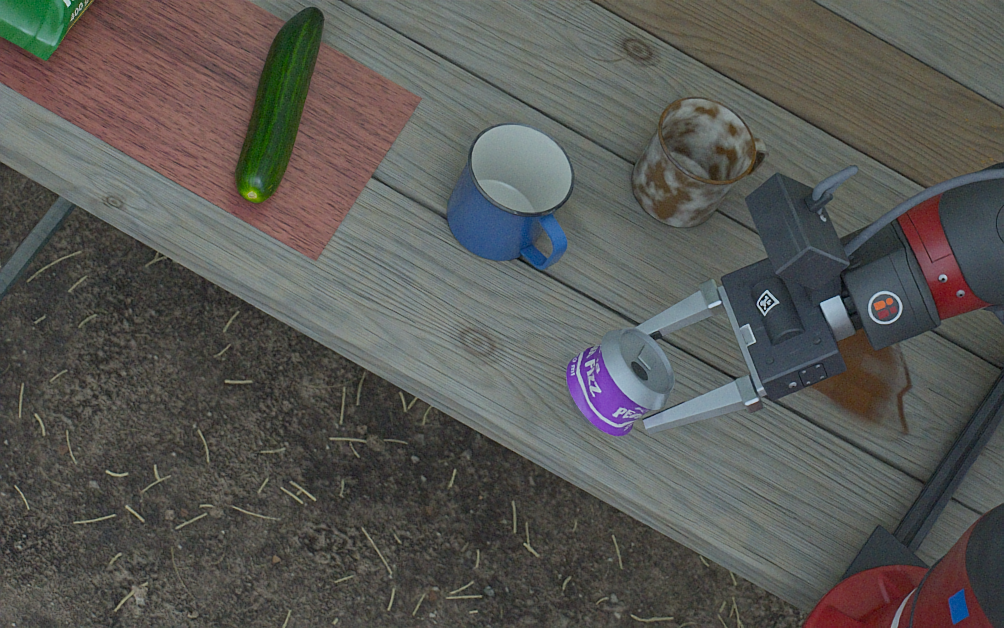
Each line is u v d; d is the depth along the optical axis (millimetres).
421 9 1565
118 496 1962
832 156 1627
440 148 1481
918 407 1487
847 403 1464
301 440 2079
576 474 1351
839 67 1700
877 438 1453
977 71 1762
